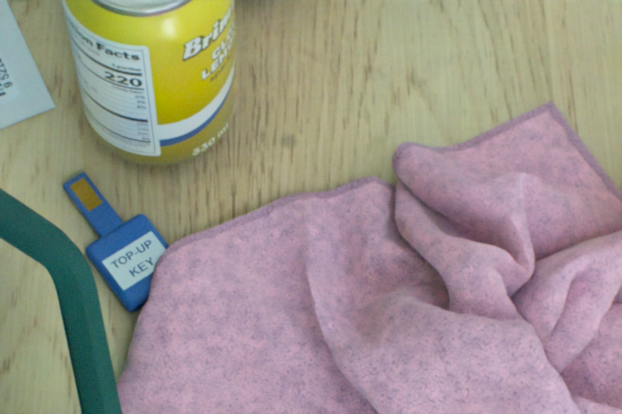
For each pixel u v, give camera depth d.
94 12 0.556
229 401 0.607
